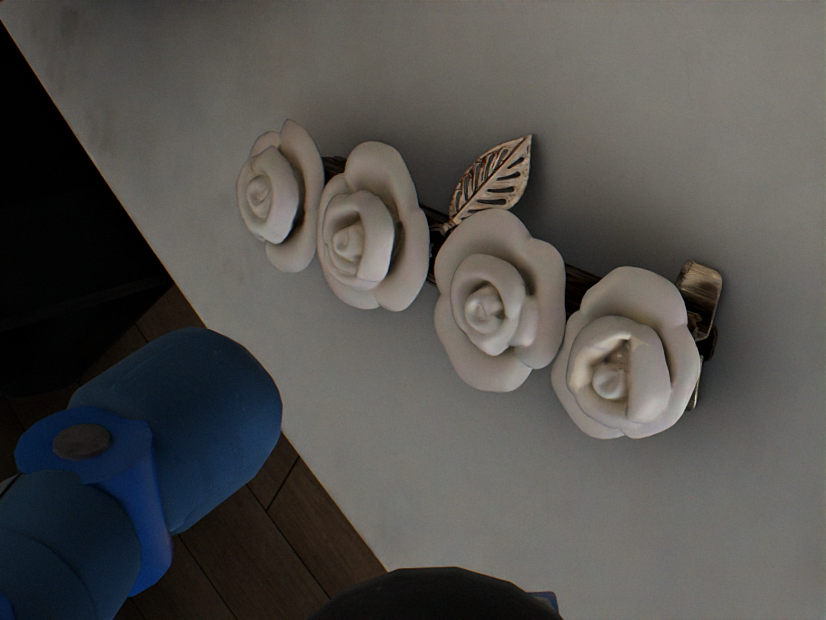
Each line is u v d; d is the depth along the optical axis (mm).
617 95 220
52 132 687
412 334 244
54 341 709
